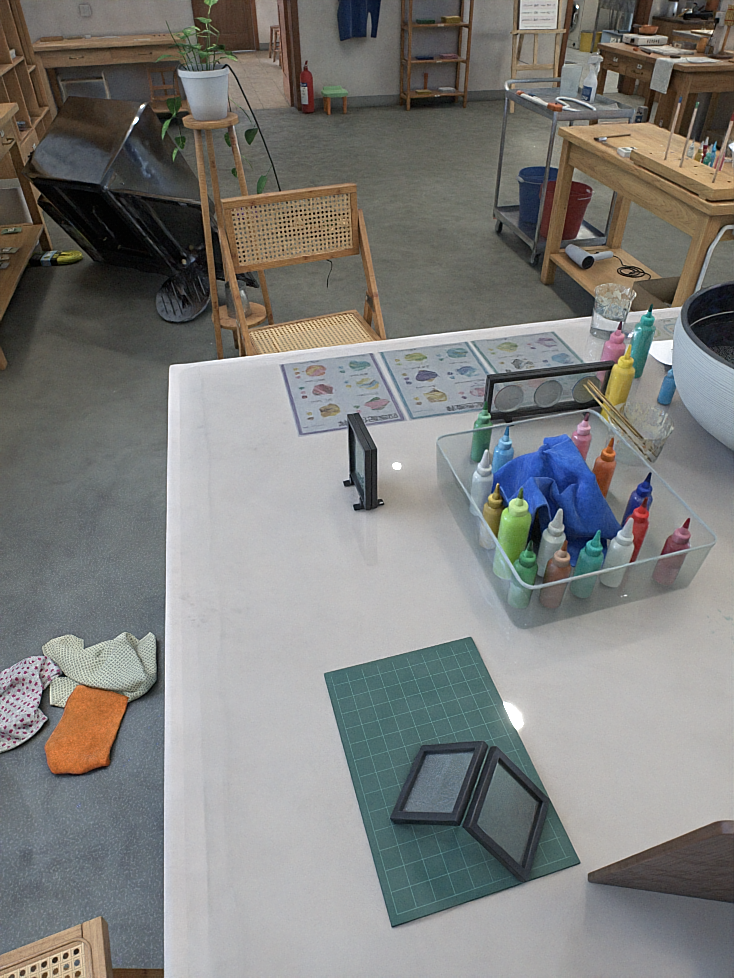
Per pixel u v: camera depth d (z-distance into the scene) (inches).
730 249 152.86
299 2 250.49
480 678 31.61
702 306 46.58
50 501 86.01
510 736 29.31
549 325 59.84
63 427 98.88
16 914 49.42
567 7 271.69
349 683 31.45
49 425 99.31
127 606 72.56
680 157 96.88
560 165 122.92
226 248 74.46
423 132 243.03
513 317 125.77
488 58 278.38
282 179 197.21
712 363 38.68
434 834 26.12
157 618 71.28
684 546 33.99
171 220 119.29
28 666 64.61
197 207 109.11
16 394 106.11
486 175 199.28
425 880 24.83
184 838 26.14
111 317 127.06
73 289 137.37
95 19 239.33
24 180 142.96
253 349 79.93
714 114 204.47
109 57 231.92
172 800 27.24
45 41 234.82
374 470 38.55
